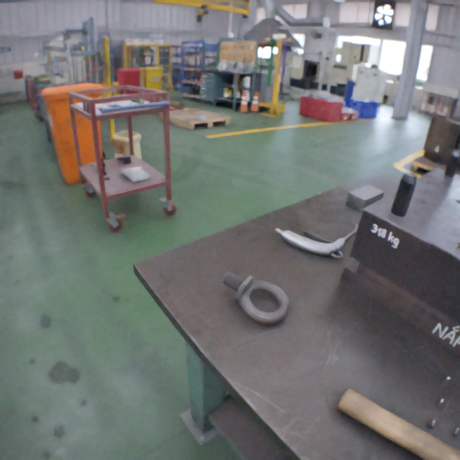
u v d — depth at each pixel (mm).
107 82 3364
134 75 6553
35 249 1741
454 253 376
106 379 1048
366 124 6361
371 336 440
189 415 942
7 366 1017
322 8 14152
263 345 428
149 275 554
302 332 451
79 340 1195
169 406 978
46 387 973
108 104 1872
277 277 567
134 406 963
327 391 359
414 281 438
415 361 391
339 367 392
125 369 1098
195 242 658
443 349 406
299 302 509
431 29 10325
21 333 1177
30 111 6741
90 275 1576
